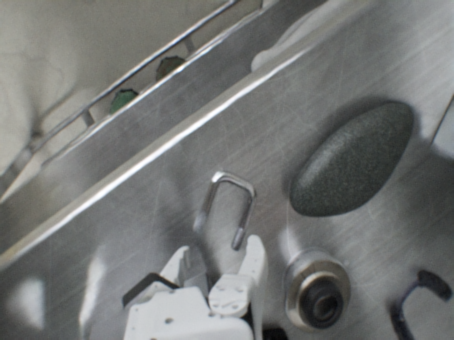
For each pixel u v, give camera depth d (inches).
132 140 24.21
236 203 13.28
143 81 47.35
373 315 15.15
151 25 46.00
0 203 23.94
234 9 46.89
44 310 13.21
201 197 13.06
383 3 12.41
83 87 46.49
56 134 47.27
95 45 45.60
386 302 15.10
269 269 14.02
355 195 12.76
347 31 12.47
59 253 12.82
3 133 46.28
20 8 43.36
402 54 12.89
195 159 12.74
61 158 23.84
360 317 15.07
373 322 15.23
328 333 15.03
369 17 12.46
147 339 8.04
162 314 8.36
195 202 13.07
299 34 22.79
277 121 12.83
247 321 8.43
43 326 13.34
